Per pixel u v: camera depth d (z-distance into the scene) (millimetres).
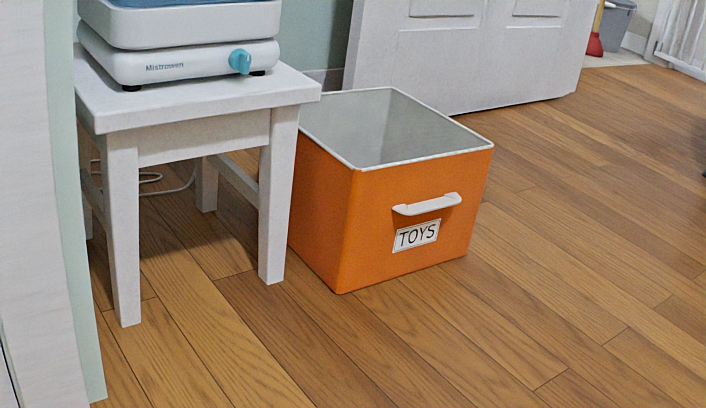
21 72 429
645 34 2780
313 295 874
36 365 557
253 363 740
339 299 874
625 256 1081
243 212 1044
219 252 933
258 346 767
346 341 798
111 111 602
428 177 866
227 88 696
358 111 1079
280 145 776
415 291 913
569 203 1241
